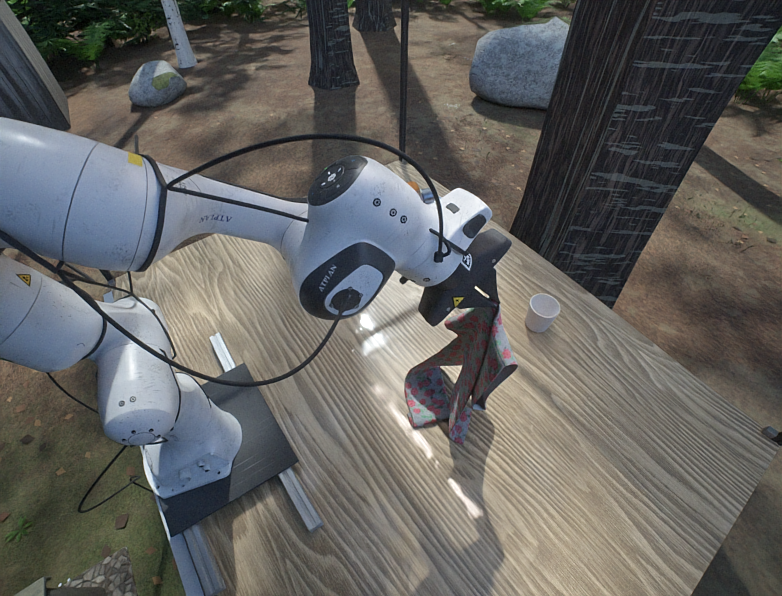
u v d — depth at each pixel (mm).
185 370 291
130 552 1267
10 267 373
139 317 548
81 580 1201
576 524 700
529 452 806
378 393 917
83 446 1533
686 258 2236
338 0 3532
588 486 748
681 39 863
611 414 852
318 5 3534
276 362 980
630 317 1940
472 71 3563
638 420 837
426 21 6463
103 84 4844
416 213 395
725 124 3613
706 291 2046
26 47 3509
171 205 318
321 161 3044
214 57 5317
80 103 4386
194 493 728
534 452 805
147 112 3993
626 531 684
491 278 527
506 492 752
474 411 878
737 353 1758
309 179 2870
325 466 802
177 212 328
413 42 5440
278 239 480
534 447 813
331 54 3869
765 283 2077
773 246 2302
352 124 3488
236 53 5384
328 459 813
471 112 3647
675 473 751
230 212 428
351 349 1002
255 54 5276
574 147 1235
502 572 653
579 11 1059
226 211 424
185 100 4154
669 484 737
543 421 852
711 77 914
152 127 3698
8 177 239
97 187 269
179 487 728
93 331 450
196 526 691
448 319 697
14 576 1220
